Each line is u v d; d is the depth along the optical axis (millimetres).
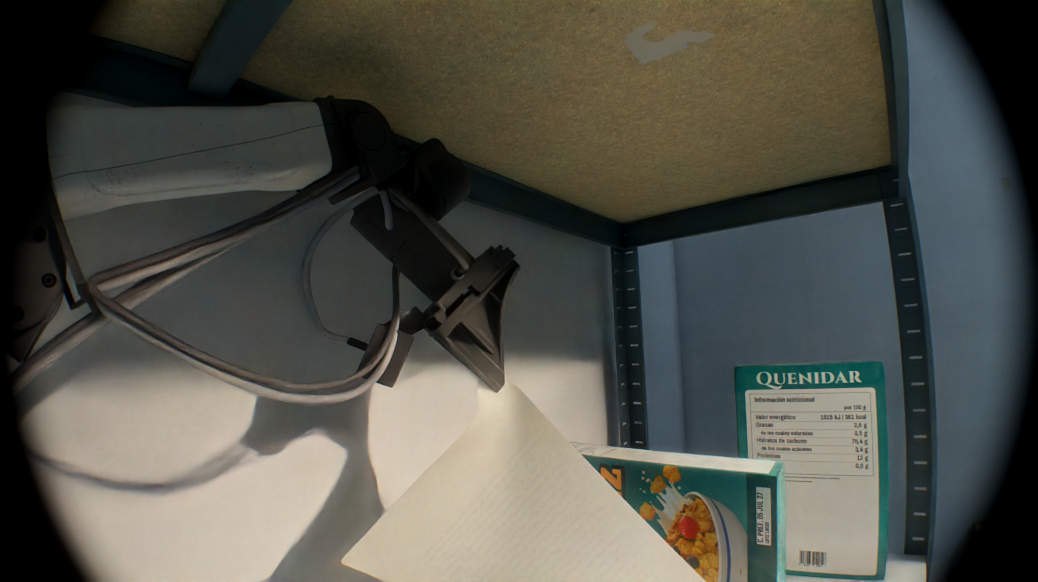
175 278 240
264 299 438
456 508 410
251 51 324
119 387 337
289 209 287
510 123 503
